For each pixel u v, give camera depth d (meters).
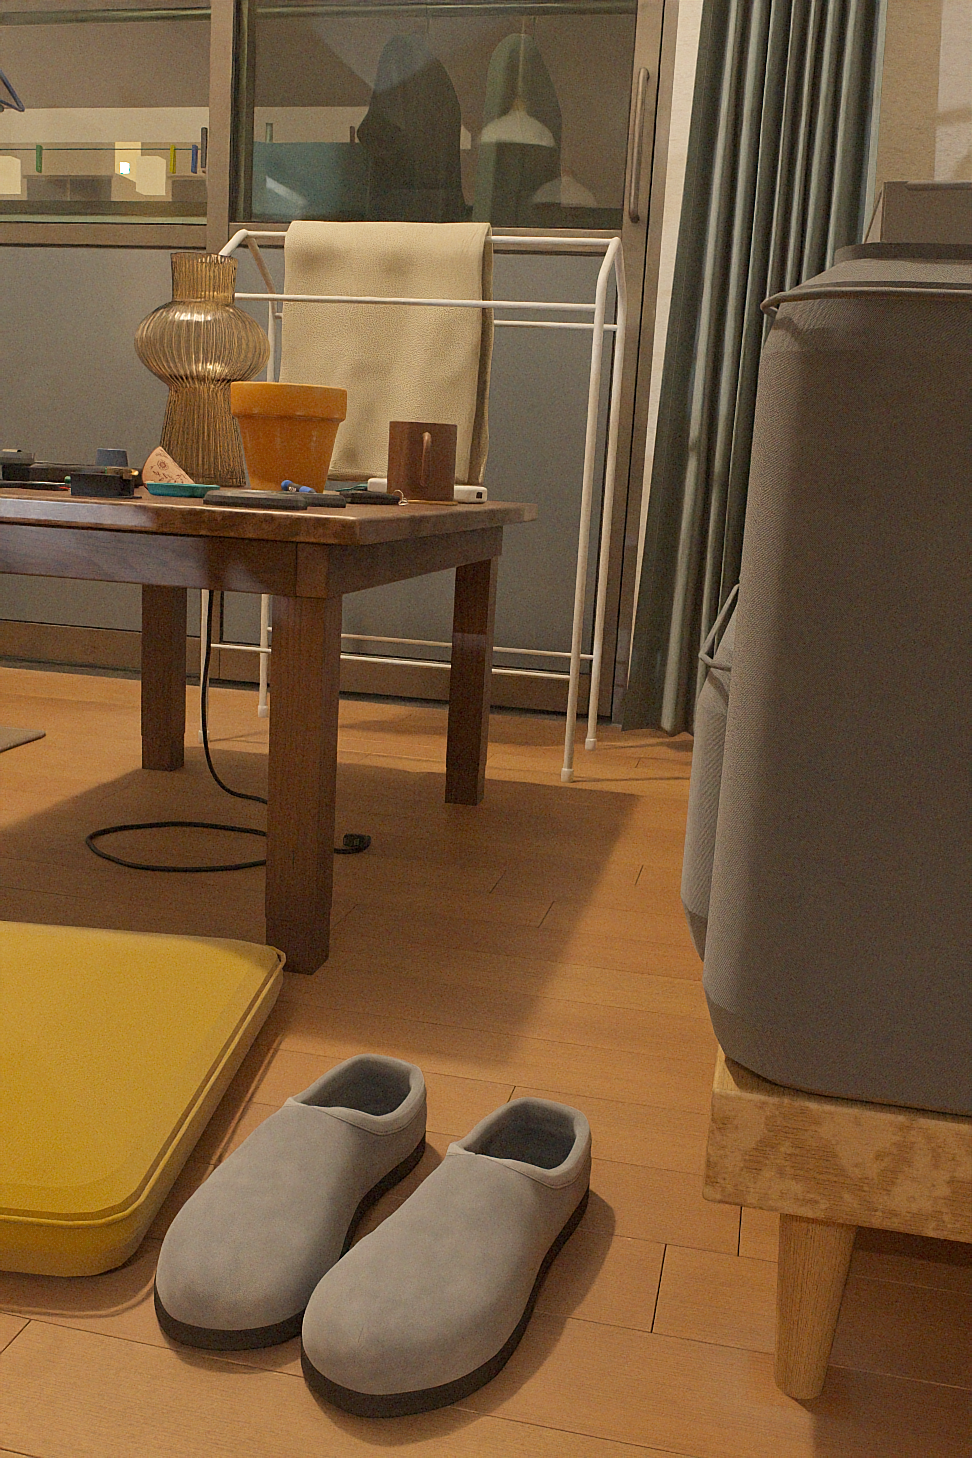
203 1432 0.632
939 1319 0.752
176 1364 0.679
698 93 2.129
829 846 0.558
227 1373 0.674
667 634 2.305
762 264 2.179
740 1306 0.755
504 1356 0.689
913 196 0.667
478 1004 1.163
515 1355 0.702
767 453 0.556
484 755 1.859
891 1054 0.569
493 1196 0.725
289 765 1.173
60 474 1.487
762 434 0.563
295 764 1.171
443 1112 0.964
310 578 1.133
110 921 1.312
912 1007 0.562
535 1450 0.633
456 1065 1.042
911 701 0.540
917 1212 0.599
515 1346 0.704
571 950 1.308
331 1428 0.640
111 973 0.982
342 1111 0.799
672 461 2.262
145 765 1.944
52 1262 0.728
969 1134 0.587
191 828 1.653
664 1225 0.834
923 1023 0.563
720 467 2.193
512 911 1.413
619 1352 0.709
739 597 0.592
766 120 2.106
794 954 0.571
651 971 1.265
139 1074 0.863
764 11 2.095
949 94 2.169
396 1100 0.928
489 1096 0.993
